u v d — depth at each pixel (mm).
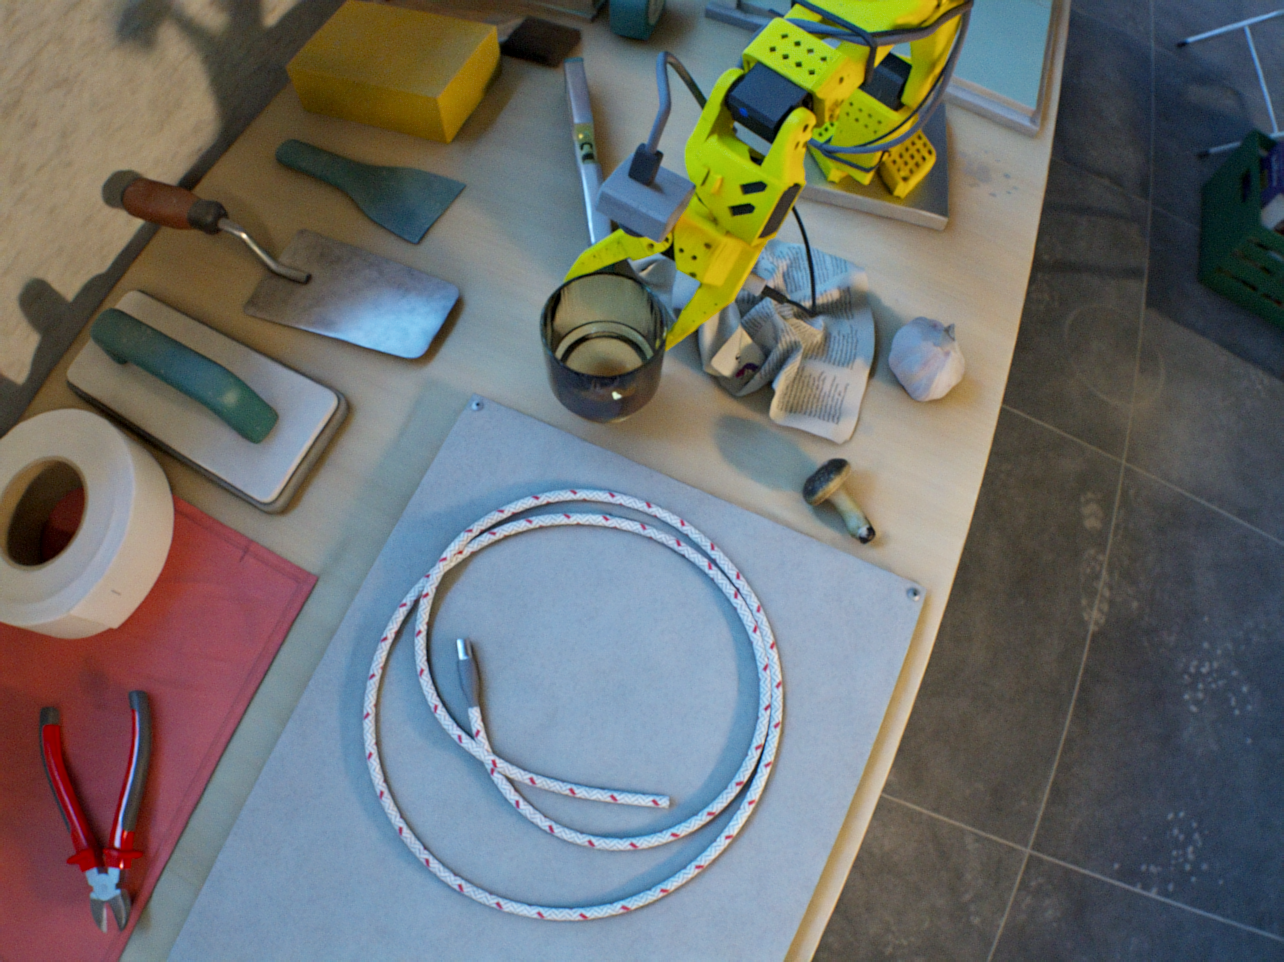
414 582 462
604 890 395
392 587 461
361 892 393
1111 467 1359
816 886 405
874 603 457
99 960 377
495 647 448
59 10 425
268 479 482
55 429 456
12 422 544
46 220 500
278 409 501
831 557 468
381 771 416
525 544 472
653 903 392
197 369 449
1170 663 1211
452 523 477
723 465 504
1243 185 1494
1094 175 1654
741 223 382
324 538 486
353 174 591
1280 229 1505
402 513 492
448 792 416
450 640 449
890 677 439
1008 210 592
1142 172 1668
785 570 465
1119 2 1968
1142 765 1144
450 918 388
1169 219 1610
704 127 373
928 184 578
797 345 493
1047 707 1191
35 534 473
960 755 1166
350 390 526
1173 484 1345
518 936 385
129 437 514
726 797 409
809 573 464
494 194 592
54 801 414
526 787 417
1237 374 1444
